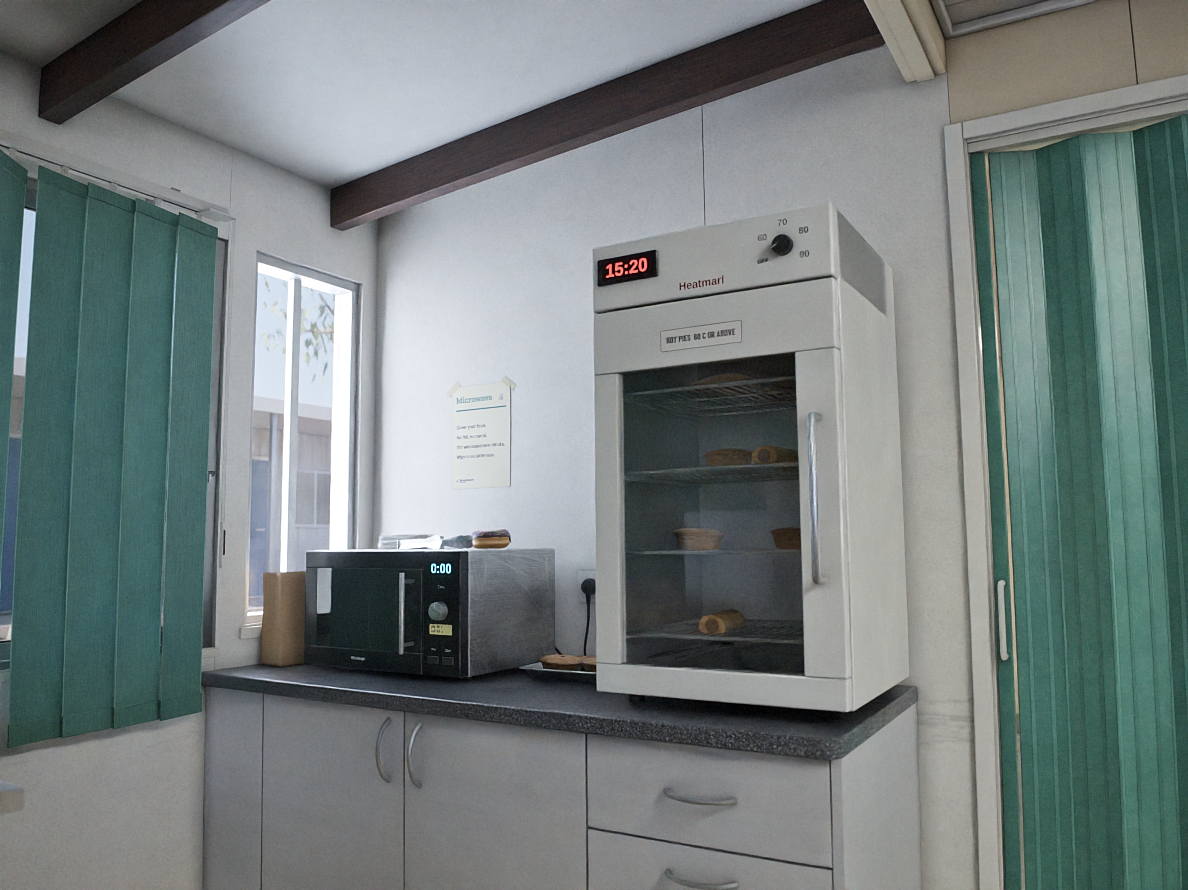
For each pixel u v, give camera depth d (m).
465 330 2.646
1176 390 1.747
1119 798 1.724
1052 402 1.875
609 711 1.677
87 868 1.948
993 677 1.845
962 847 1.847
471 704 1.781
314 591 2.267
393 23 1.925
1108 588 1.766
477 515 2.567
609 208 2.424
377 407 2.803
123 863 2.020
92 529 1.936
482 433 2.580
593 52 2.091
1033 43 1.904
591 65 2.145
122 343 2.027
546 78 2.188
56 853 1.893
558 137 2.281
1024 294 1.907
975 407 1.895
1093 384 1.812
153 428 2.080
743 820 1.500
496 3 1.884
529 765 1.725
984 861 1.811
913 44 1.865
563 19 1.956
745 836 1.495
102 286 1.988
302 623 2.366
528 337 2.527
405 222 2.808
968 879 1.835
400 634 2.051
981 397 1.903
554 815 1.688
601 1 1.902
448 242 2.709
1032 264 1.910
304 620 2.373
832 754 1.417
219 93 2.139
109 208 2.008
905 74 2.001
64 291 1.917
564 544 2.409
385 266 2.836
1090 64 1.842
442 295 2.704
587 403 2.409
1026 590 1.848
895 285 2.017
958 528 1.906
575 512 2.400
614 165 2.428
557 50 2.073
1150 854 1.699
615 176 2.423
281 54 2.003
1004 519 1.866
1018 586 1.853
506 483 2.522
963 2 1.890
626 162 2.409
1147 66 1.787
